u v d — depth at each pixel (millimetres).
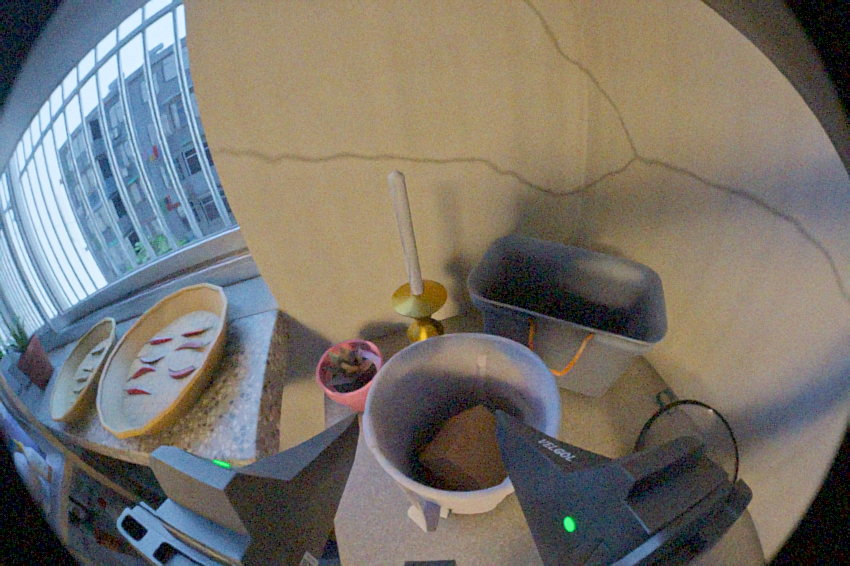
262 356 283
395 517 208
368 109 254
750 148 101
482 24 221
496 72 257
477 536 181
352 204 307
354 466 259
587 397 284
